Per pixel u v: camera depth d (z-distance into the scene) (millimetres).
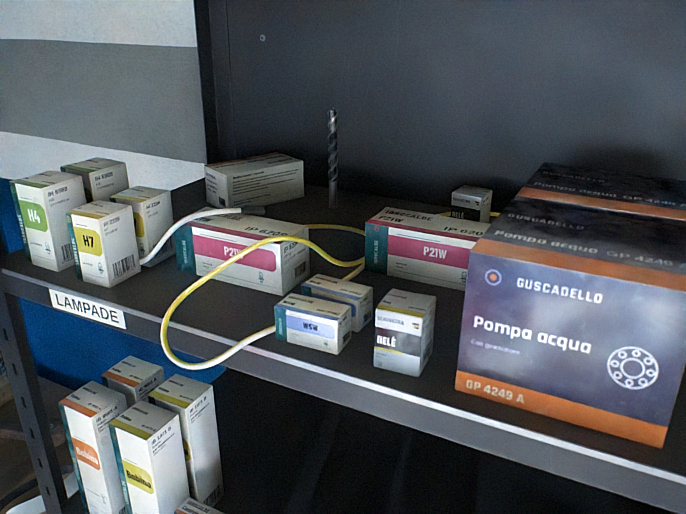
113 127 1166
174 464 762
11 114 1297
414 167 884
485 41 774
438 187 878
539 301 415
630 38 697
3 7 1190
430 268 637
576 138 765
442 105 831
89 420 743
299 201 895
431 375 492
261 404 1080
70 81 1176
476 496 883
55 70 1185
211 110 997
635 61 703
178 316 579
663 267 400
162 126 1107
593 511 856
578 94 745
